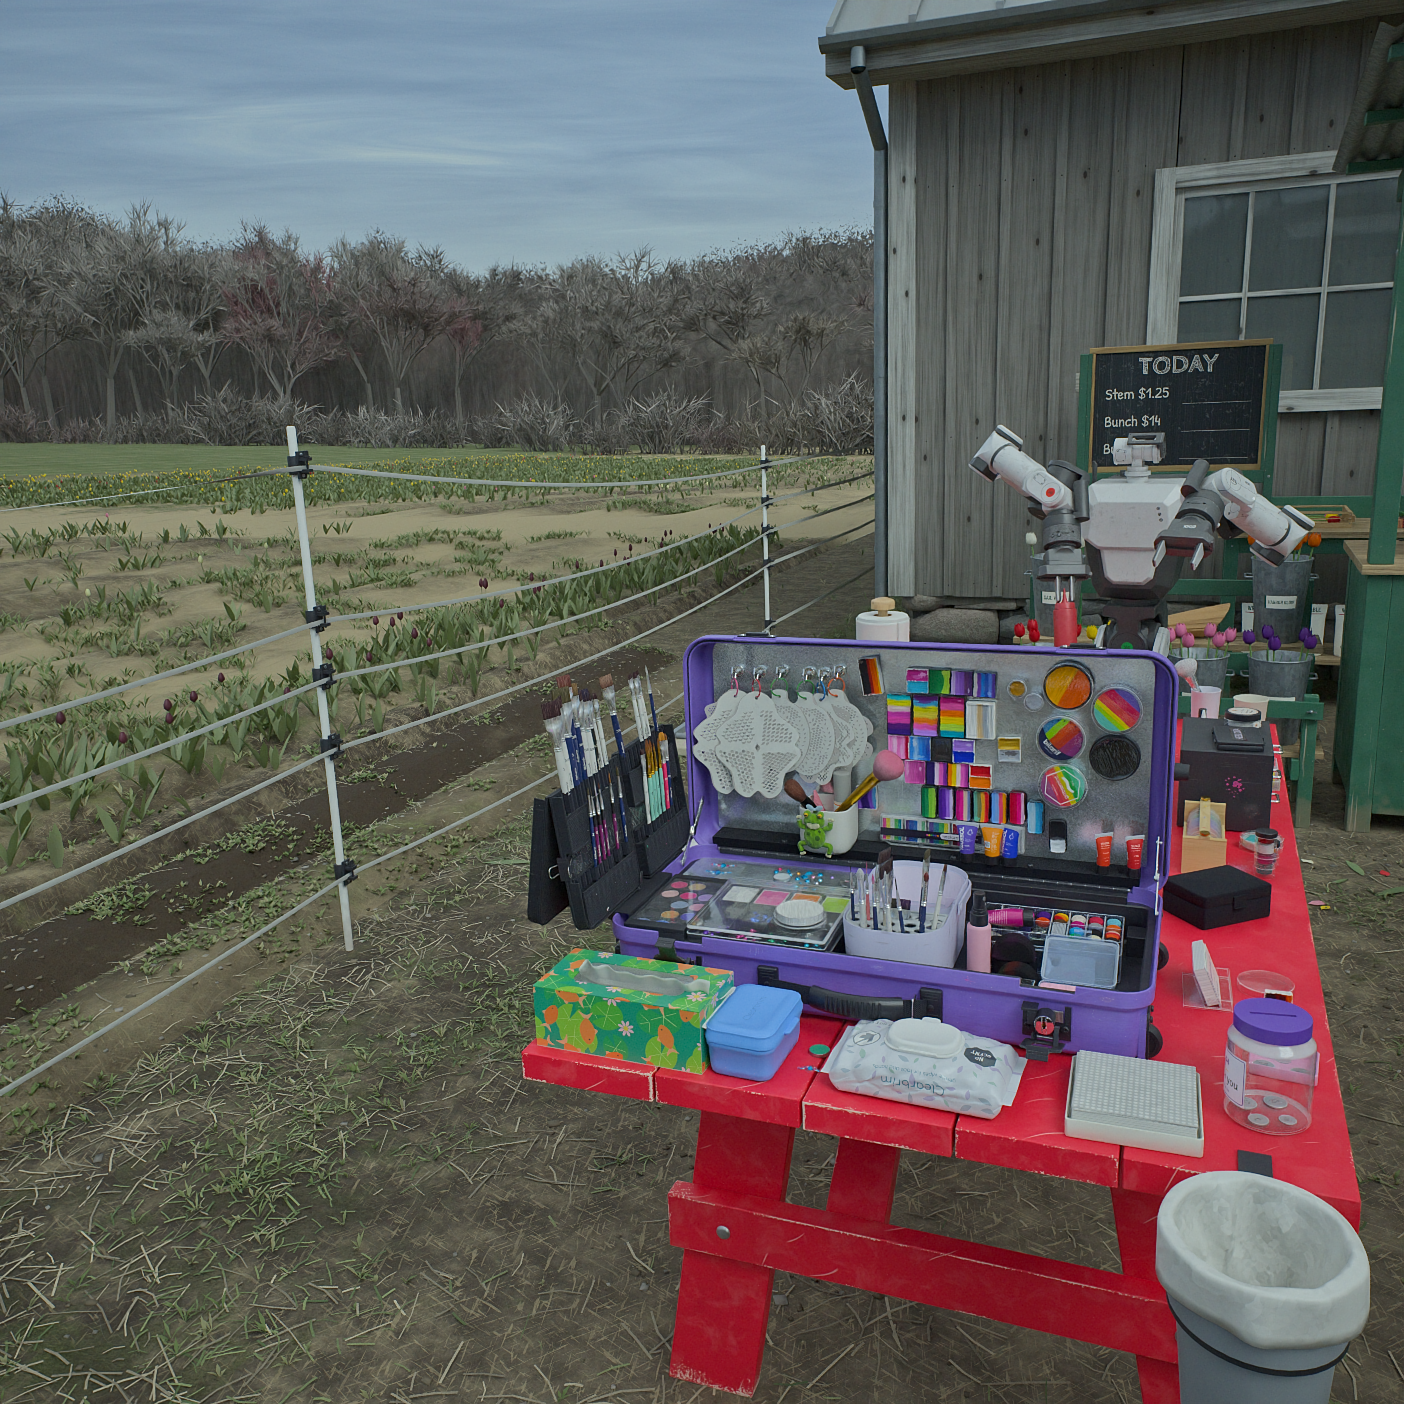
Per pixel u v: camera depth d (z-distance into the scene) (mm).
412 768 5171
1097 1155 1354
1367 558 4139
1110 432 4838
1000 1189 2493
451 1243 2399
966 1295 1783
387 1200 2535
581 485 4838
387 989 3428
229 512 19932
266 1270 2352
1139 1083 1421
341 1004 3355
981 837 1882
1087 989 1493
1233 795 2246
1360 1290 1147
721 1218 1904
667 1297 2235
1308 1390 1180
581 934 3720
